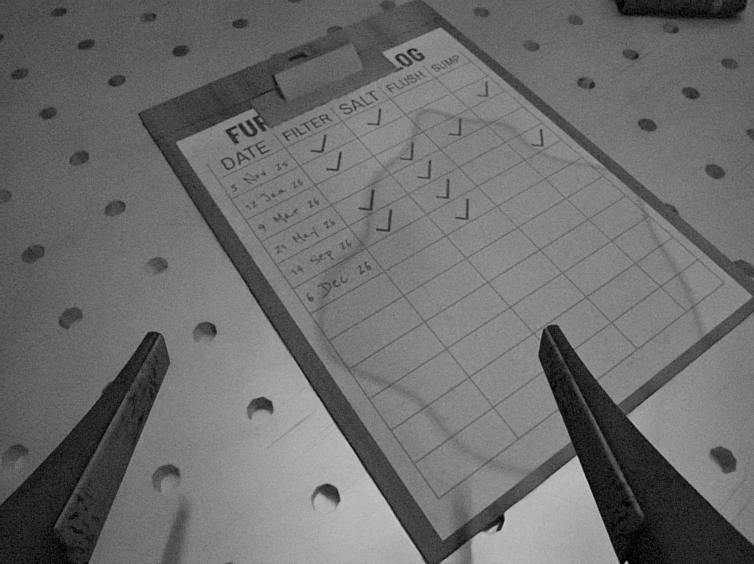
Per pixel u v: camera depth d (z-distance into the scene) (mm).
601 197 325
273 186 327
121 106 367
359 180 330
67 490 106
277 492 243
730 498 243
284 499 242
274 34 407
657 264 301
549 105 370
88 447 115
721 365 275
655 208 322
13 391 266
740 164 345
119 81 387
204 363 274
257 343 280
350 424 256
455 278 296
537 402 261
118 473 123
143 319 286
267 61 386
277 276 296
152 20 426
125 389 132
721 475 248
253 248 305
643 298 290
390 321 283
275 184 328
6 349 277
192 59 392
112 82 385
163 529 235
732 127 361
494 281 295
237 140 346
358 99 366
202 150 342
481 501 238
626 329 281
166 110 361
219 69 386
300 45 400
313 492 244
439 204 321
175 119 356
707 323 283
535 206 321
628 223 315
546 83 381
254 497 242
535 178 332
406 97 367
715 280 296
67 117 362
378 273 297
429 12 416
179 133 350
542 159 340
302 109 357
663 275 298
